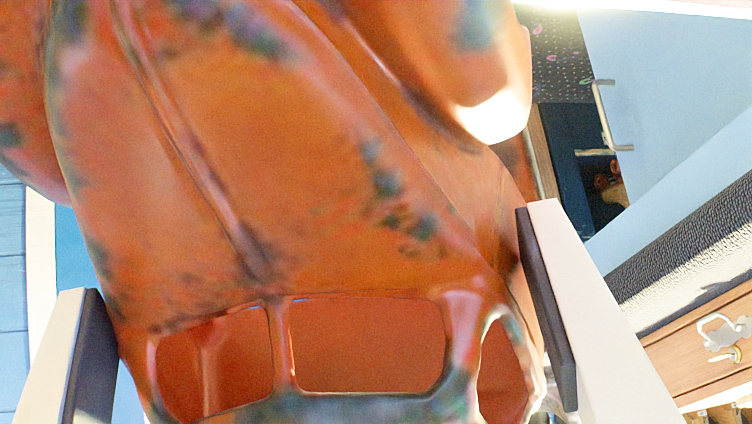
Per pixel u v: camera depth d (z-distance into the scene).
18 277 1.816
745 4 0.524
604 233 1.027
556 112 2.753
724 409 2.633
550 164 2.665
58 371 0.105
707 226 0.787
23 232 1.862
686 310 0.994
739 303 0.917
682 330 1.016
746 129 0.783
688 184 0.869
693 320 0.997
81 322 0.113
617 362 0.108
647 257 0.882
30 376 0.105
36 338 1.771
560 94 2.724
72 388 0.104
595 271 0.120
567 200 2.634
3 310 1.768
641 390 0.104
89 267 1.917
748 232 0.744
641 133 1.191
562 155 2.694
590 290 0.117
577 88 2.713
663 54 1.131
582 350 0.109
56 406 0.101
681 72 1.097
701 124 1.067
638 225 0.958
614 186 2.899
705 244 0.793
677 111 1.111
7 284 1.796
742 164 0.791
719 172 0.823
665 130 1.138
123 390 1.844
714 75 1.037
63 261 1.889
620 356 0.108
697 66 1.066
